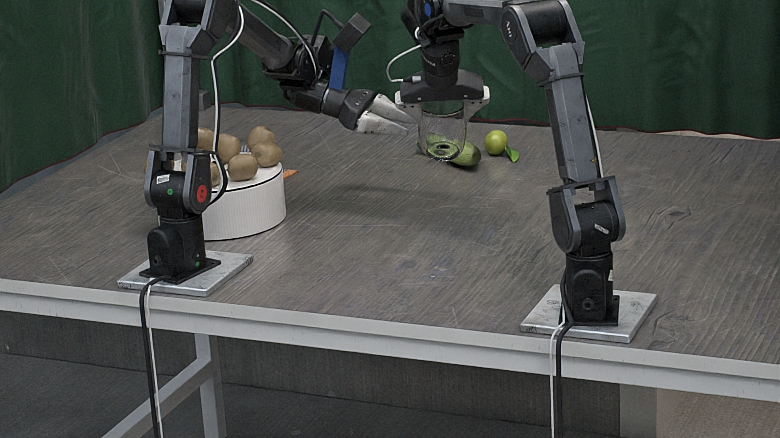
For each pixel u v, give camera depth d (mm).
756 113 3102
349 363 3939
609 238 2331
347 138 3262
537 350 2334
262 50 2734
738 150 3057
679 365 2259
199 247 2593
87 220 2895
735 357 2232
